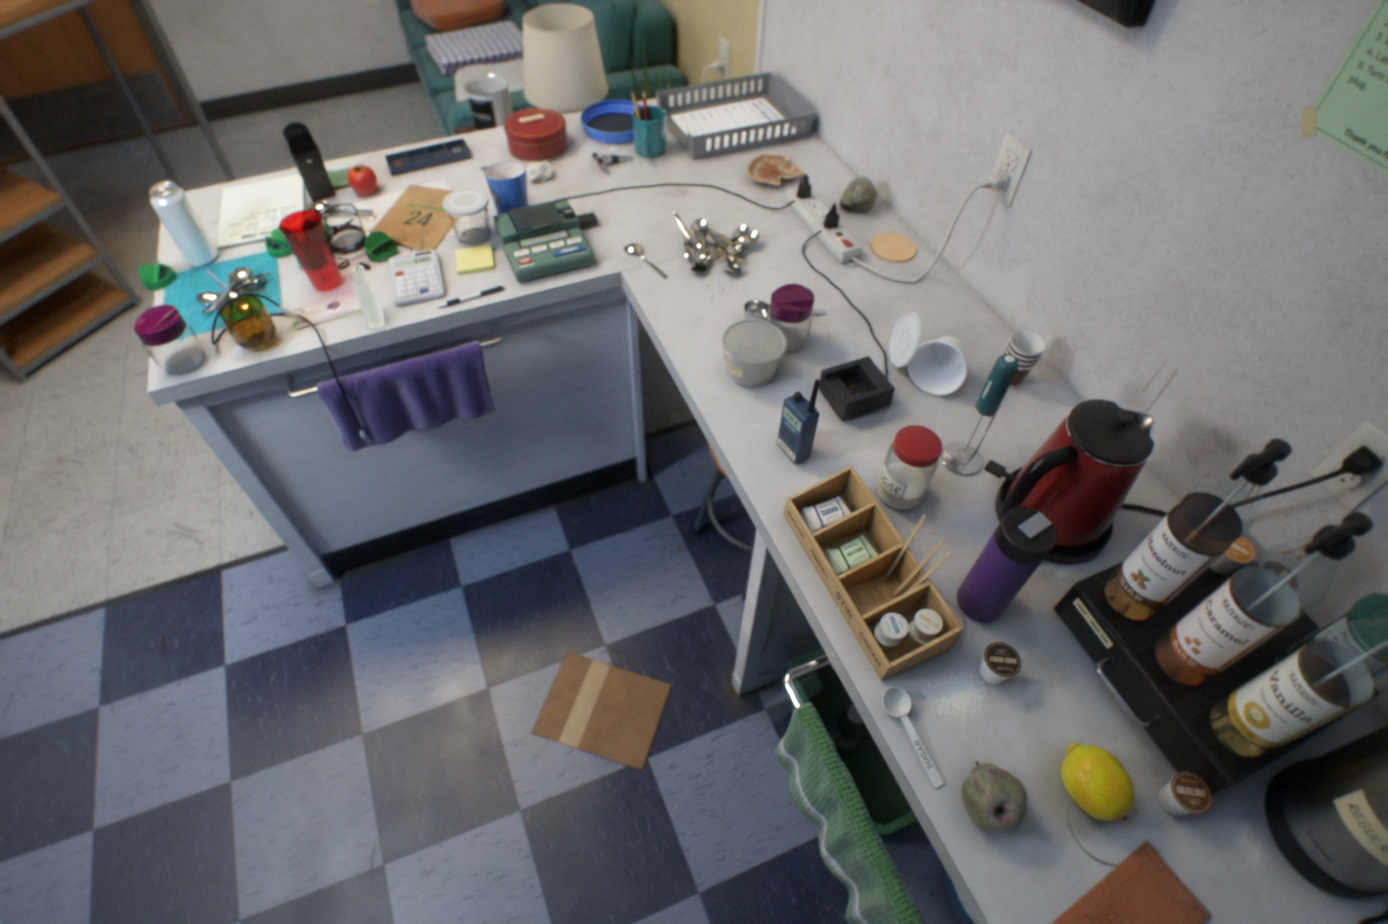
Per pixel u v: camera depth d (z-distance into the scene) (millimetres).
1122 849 877
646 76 2370
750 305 1461
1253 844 879
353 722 1733
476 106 2164
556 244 1538
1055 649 1039
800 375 1367
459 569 1995
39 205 2231
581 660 1839
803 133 1891
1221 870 861
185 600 1918
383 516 1883
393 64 3645
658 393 2410
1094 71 1112
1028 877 858
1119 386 1256
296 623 1886
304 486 1698
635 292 1505
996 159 1362
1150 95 1039
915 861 1570
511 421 1811
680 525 2096
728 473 1257
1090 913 831
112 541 2024
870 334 1440
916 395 1341
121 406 2338
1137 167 1096
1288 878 854
